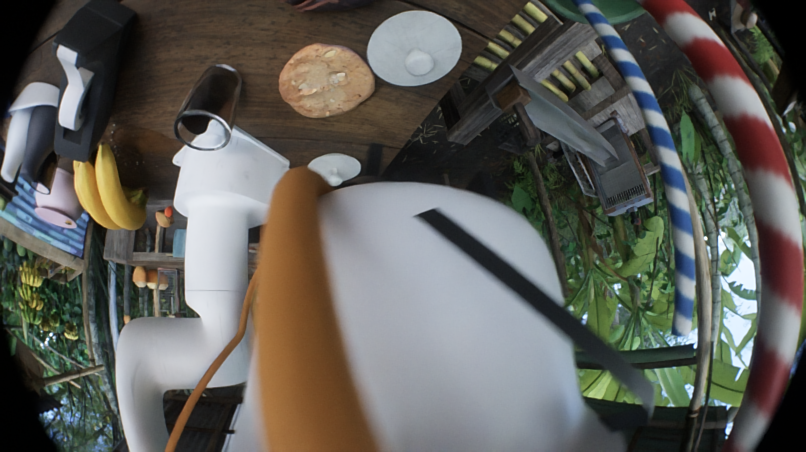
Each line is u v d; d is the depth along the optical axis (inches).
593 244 79.91
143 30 2.19
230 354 6.67
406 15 4.90
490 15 5.17
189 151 7.39
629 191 19.64
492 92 11.53
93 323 41.29
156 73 3.85
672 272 42.88
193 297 6.58
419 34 5.60
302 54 5.61
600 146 17.85
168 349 4.85
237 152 8.34
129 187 8.44
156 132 6.16
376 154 2.52
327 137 10.52
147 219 78.49
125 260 62.98
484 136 72.17
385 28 5.27
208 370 5.22
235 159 8.22
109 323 55.01
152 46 2.90
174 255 43.42
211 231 7.55
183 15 2.73
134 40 2.22
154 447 2.02
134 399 2.58
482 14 5.15
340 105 8.17
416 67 6.04
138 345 3.93
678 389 37.47
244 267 8.77
